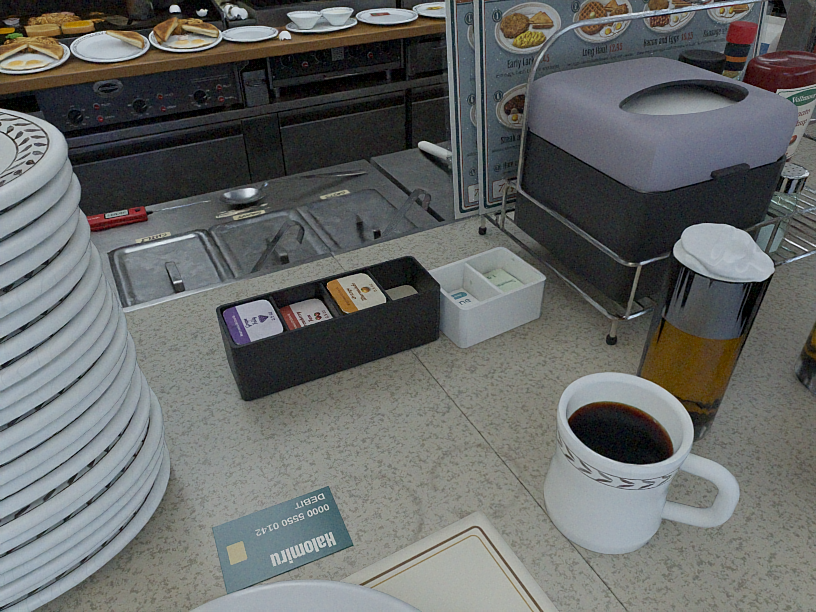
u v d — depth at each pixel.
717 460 0.486
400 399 0.541
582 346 0.596
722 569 0.414
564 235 0.616
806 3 0.991
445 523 0.443
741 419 0.520
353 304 0.551
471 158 0.683
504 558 0.420
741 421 0.518
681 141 0.493
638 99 0.600
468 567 0.415
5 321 0.298
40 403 0.325
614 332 0.589
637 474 0.369
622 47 0.708
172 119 2.471
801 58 0.638
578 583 0.406
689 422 0.394
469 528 0.439
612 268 0.565
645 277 0.564
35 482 0.347
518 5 0.633
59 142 0.329
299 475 0.477
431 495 0.462
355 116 2.818
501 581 0.407
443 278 0.625
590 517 0.407
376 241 0.754
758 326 0.619
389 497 0.460
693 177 0.519
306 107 2.691
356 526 0.441
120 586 0.407
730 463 0.484
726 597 0.398
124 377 0.382
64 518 0.368
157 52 2.215
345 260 0.720
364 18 2.558
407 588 0.404
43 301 0.313
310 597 0.379
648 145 0.495
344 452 0.494
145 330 0.619
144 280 1.056
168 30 2.211
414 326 0.577
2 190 0.282
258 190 1.310
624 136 0.510
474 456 0.491
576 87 0.576
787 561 0.418
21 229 0.301
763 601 0.396
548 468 0.449
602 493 0.390
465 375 0.565
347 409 0.532
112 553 0.401
